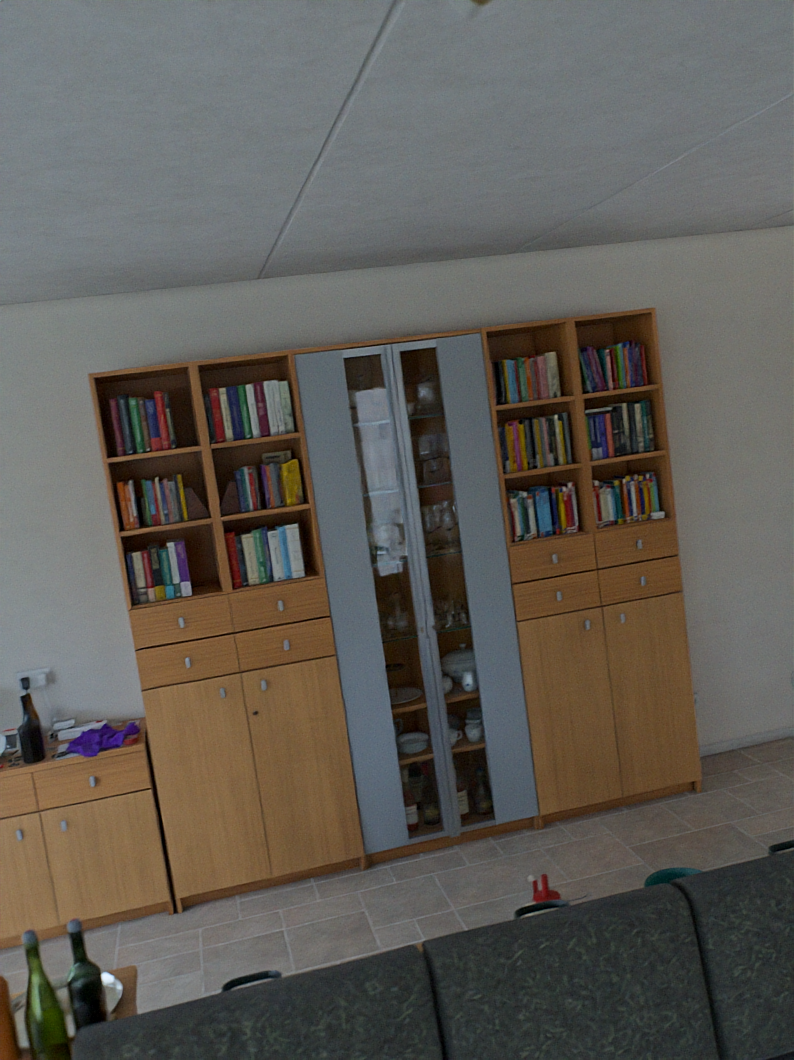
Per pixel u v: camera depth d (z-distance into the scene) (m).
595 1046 1.901
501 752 4.405
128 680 4.428
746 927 1.997
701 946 2.006
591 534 4.403
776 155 3.258
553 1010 1.893
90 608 4.364
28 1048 2.110
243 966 3.669
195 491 4.400
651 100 2.430
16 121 1.981
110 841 4.046
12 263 3.351
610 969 1.926
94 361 4.278
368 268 4.508
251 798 4.162
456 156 2.718
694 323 4.892
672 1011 1.944
